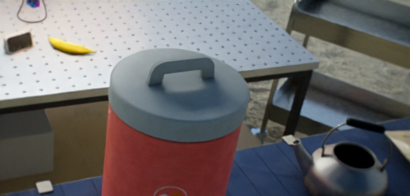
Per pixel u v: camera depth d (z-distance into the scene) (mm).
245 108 1118
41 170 2305
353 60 4019
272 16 4463
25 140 2194
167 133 1049
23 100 1789
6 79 1848
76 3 2385
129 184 1148
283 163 1538
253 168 1504
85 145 2497
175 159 1083
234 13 2511
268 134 3140
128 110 1064
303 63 2209
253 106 3355
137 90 1098
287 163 1541
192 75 1170
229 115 1073
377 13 2862
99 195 1346
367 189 1372
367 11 2881
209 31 2331
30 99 1798
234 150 1177
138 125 1063
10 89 1804
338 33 2515
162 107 1061
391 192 1497
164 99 1083
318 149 1484
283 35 2392
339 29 2501
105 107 2755
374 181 1387
